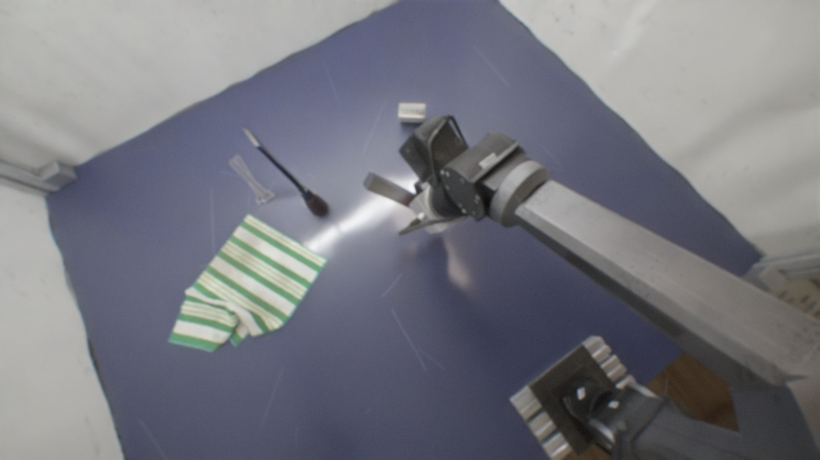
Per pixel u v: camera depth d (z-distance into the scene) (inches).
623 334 21.28
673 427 11.17
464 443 19.63
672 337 6.26
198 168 26.04
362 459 19.53
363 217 24.34
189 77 25.90
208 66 26.10
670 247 6.42
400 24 30.16
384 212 24.41
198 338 21.93
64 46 20.06
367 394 20.61
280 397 20.71
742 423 5.65
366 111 27.27
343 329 21.88
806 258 19.11
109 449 19.48
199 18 22.86
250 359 21.46
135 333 22.19
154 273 23.46
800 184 18.67
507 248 23.29
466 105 27.17
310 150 26.26
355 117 27.12
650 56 21.76
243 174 25.50
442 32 29.71
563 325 21.56
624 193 24.33
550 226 7.61
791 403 4.68
